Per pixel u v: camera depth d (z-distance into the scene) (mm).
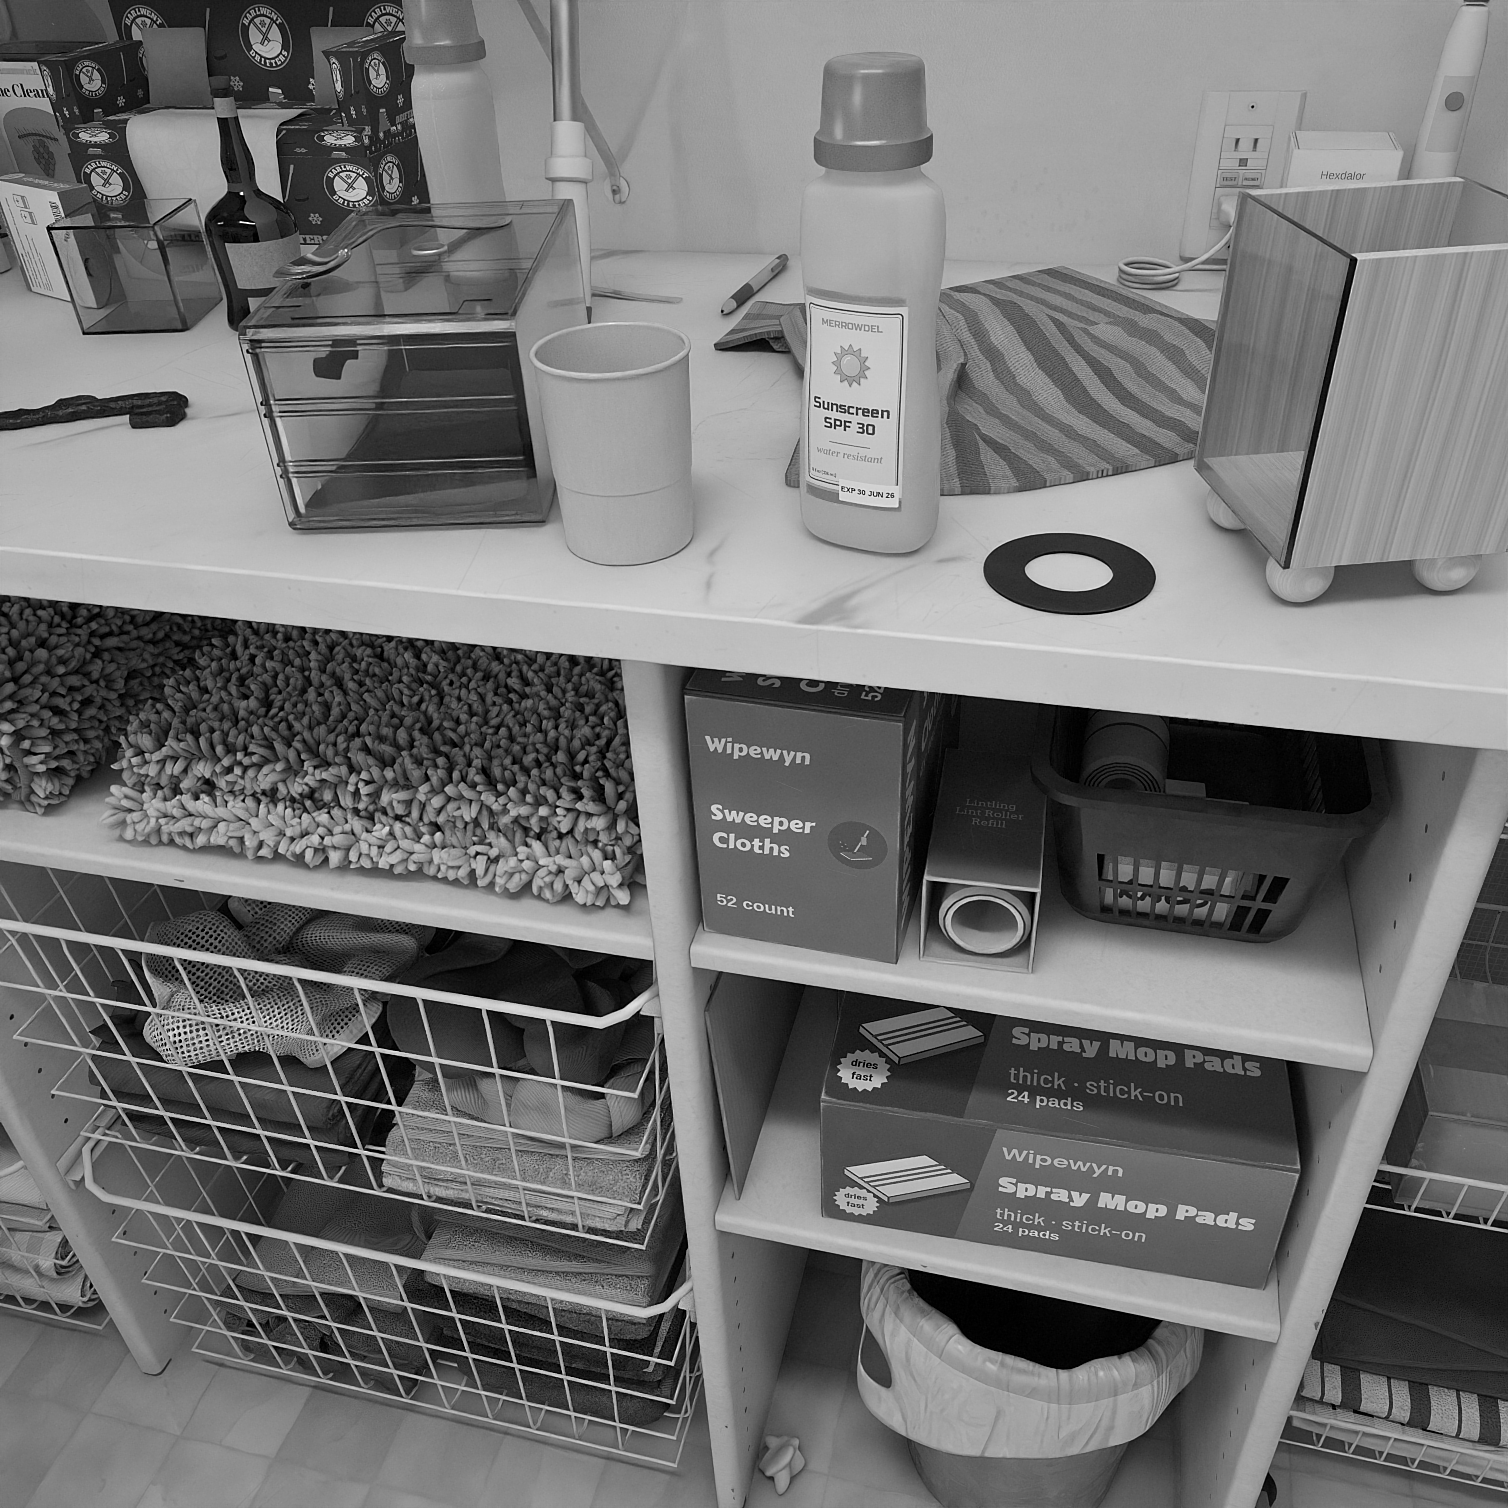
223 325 989
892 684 605
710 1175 909
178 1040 1020
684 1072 843
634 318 969
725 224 1092
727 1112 894
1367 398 530
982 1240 905
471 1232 1145
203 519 712
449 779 801
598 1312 1106
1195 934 770
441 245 728
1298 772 838
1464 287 507
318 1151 1076
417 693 867
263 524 705
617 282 1045
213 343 955
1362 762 719
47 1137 1123
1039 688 588
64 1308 1381
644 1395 1114
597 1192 1006
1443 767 634
